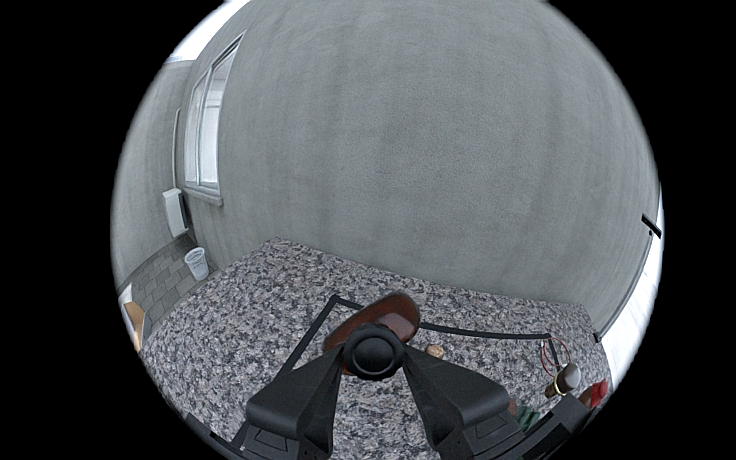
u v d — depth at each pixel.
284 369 0.253
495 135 0.414
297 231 0.746
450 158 0.483
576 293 0.487
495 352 0.339
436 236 0.590
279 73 0.465
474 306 0.507
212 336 0.230
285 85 0.488
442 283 0.655
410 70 0.396
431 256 0.623
